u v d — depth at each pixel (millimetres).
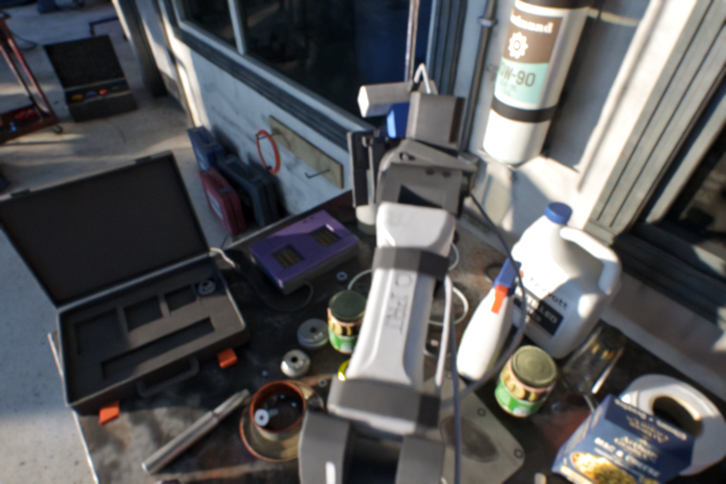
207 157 2530
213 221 2511
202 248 990
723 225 1655
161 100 3727
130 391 773
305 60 4396
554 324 788
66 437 1589
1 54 4621
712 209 1660
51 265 841
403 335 293
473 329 724
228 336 824
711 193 1638
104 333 866
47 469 1506
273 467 695
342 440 256
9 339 1909
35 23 5452
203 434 719
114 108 3495
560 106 855
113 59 3635
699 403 716
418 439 254
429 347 862
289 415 741
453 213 347
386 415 263
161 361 803
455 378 280
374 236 1106
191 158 3022
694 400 720
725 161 1556
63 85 3548
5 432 1602
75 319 875
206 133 2681
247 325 902
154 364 798
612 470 591
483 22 895
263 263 970
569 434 732
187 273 969
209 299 914
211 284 932
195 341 836
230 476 684
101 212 847
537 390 670
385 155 516
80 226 838
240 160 2410
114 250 891
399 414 263
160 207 902
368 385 272
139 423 747
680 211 1756
